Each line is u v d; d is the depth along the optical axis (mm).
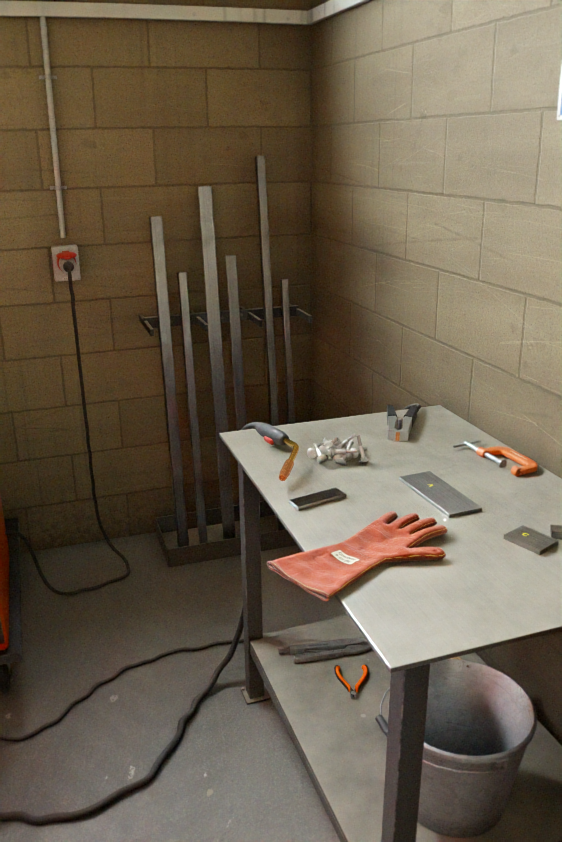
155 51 2570
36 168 2571
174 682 2265
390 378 2446
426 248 2124
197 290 2890
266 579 2807
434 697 1647
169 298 2866
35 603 2668
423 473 1683
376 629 1154
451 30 1865
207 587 2760
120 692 2224
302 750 1726
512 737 1559
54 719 2116
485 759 1363
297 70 2742
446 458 1782
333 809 1559
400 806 1215
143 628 2525
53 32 2452
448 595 1239
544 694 1826
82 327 2796
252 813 1806
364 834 1498
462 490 1616
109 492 3041
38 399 2830
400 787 1200
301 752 1736
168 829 1763
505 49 1672
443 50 1912
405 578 1290
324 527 1467
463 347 2001
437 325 2118
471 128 1840
